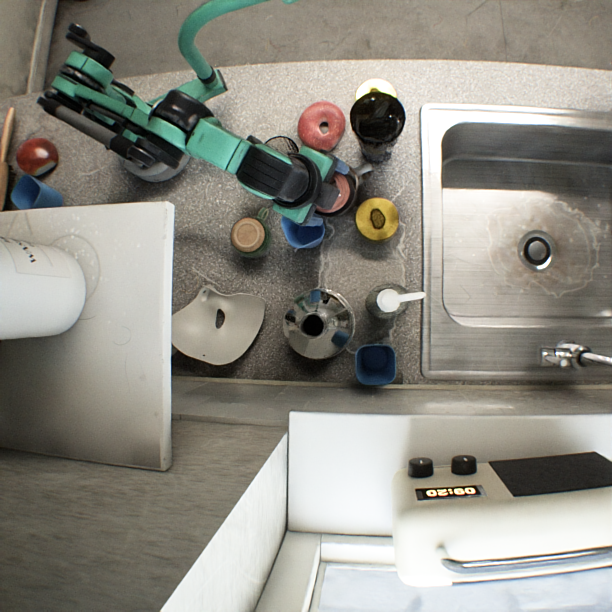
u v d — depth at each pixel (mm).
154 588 234
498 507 412
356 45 1798
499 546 404
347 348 890
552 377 834
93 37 1959
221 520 329
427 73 872
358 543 555
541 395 776
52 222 441
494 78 855
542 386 839
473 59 1736
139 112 464
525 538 401
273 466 506
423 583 416
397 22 1776
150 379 425
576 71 831
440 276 866
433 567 412
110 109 489
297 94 906
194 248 931
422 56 1763
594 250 986
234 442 535
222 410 664
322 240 898
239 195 920
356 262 889
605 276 982
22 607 199
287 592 446
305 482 585
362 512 575
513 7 1711
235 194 921
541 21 1696
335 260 894
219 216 925
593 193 986
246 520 389
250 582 401
